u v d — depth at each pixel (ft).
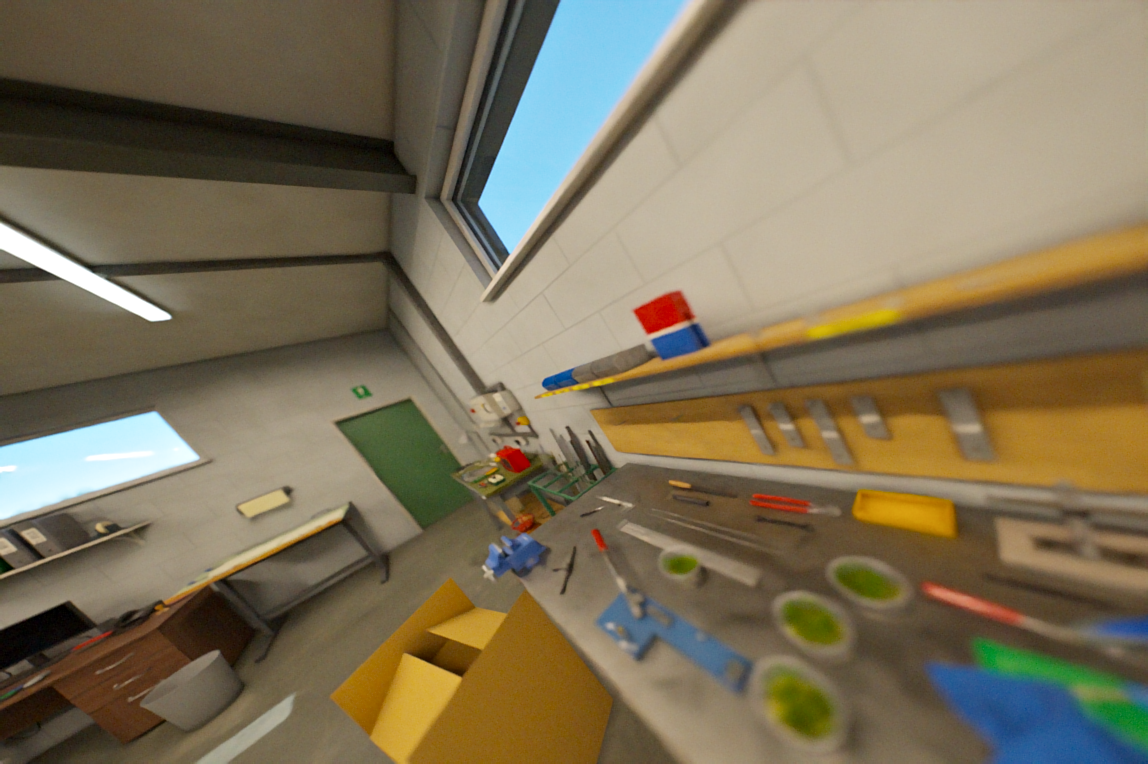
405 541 10.836
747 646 1.622
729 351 1.765
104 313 5.639
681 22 1.560
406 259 6.499
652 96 1.930
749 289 2.171
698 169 1.985
